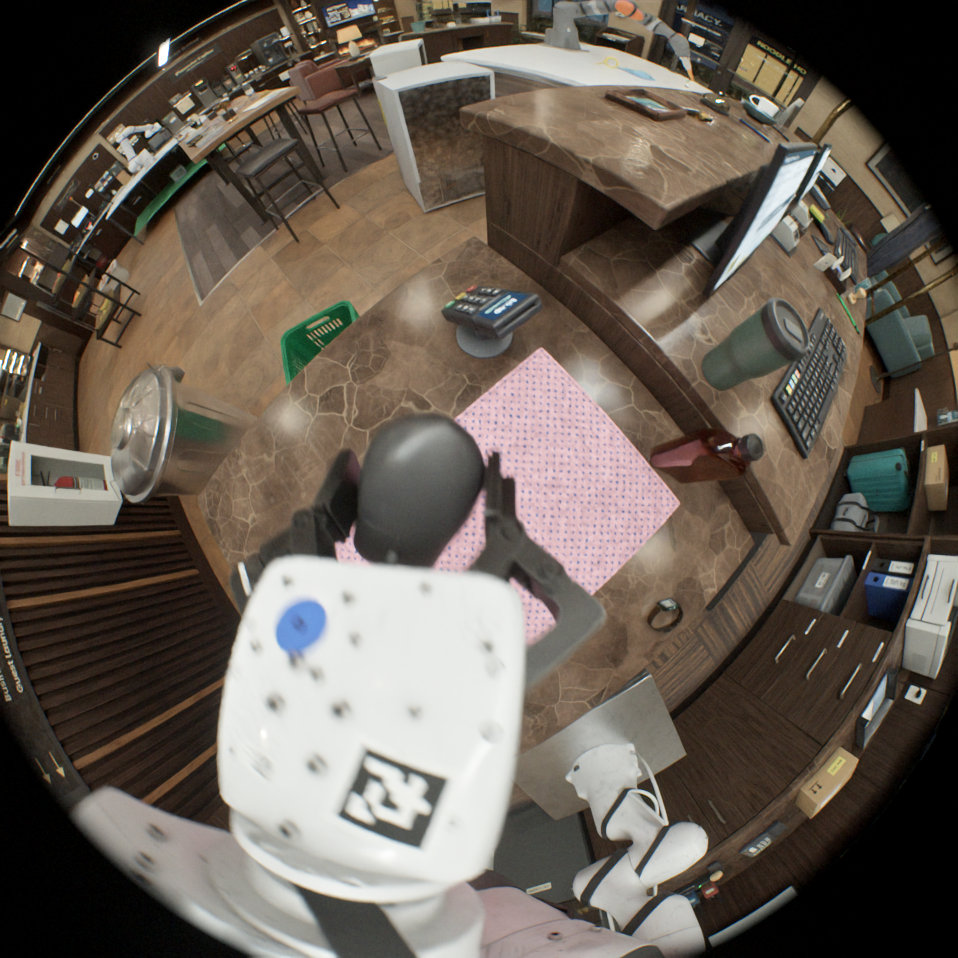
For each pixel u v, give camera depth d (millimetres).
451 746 58
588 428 485
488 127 249
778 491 360
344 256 1445
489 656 77
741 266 385
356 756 53
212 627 1093
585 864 528
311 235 1488
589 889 160
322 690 66
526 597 471
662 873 133
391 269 1411
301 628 80
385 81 608
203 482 971
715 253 389
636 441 482
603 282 405
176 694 660
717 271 301
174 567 1096
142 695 509
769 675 770
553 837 769
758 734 583
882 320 798
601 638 460
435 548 159
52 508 435
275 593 90
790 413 346
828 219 382
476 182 1312
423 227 1427
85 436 1612
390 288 1400
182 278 1600
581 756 510
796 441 353
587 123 220
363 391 519
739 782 463
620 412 487
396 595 91
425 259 1403
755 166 204
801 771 283
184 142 772
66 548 495
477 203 1423
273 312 1448
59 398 1341
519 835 874
